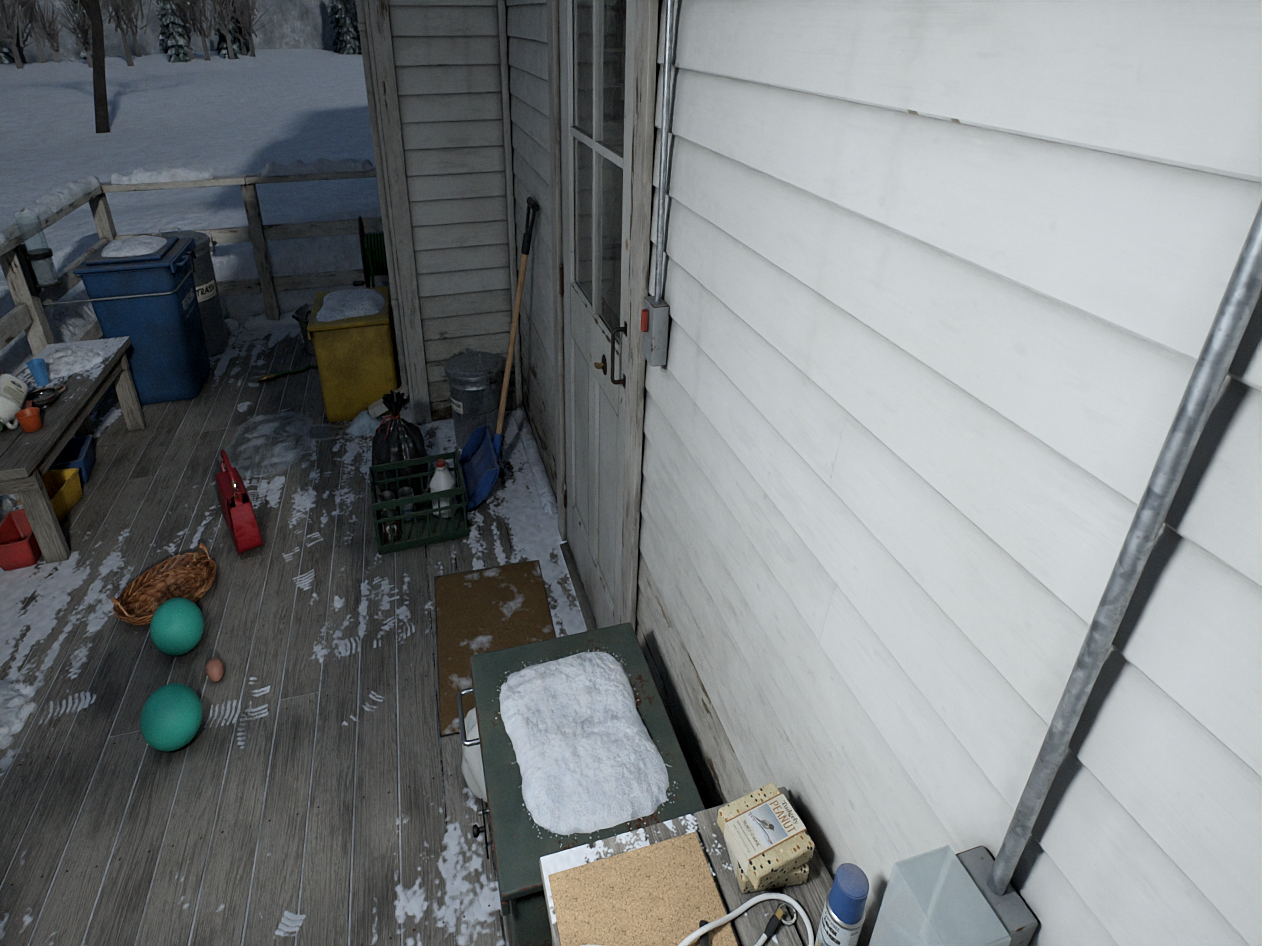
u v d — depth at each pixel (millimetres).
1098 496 590
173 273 3973
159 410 4137
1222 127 464
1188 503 512
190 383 4219
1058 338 609
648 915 1017
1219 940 530
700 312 1379
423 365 3850
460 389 3567
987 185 662
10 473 2690
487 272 3761
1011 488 673
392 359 3958
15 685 2426
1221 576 503
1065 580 621
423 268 3652
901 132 774
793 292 1036
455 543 3109
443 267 3678
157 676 2483
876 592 906
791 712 1179
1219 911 519
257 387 4390
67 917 1822
